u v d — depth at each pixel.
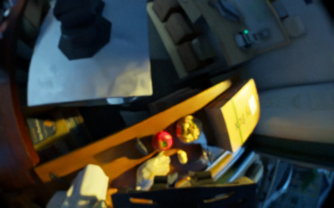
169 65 1.387
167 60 1.380
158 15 1.062
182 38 1.010
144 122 0.310
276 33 0.475
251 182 0.064
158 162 0.293
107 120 1.114
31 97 0.206
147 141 0.311
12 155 0.126
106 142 0.271
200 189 0.072
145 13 0.358
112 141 0.277
